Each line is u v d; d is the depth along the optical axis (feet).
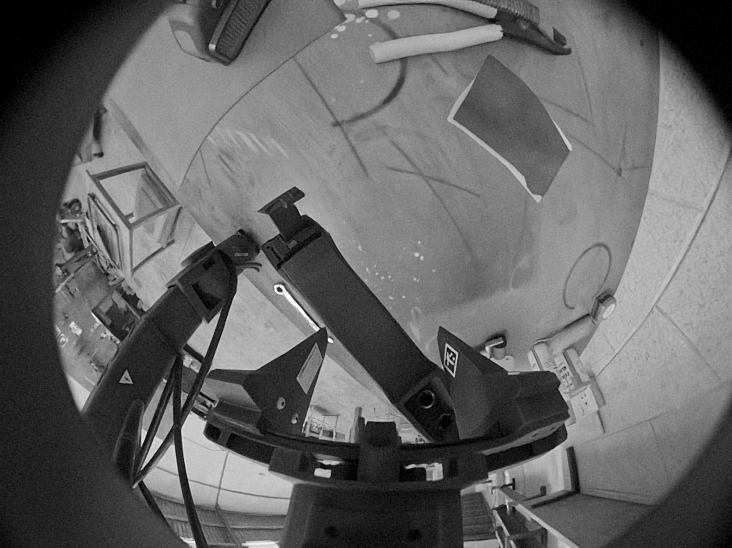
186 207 0.504
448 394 0.330
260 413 0.208
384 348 0.397
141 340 0.249
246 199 0.548
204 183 0.434
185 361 7.952
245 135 0.308
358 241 0.714
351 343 0.402
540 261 0.563
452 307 0.915
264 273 0.872
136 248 2.911
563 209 0.317
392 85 0.181
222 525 10.426
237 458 21.114
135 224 1.174
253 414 0.206
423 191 0.506
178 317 0.371
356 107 0.266
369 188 0.529
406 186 0.503
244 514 16.083
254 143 0.348
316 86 0.187
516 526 1.444
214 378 0.185
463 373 0.278
